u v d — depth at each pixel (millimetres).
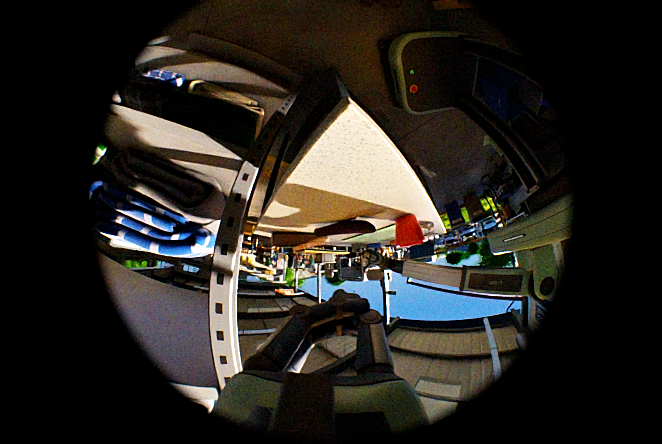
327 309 79
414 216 366
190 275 5370
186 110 169
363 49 419
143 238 68
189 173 161
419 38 205
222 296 92
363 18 246
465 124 718
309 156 159
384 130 654
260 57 369
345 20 266
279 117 269
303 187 224
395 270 493
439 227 641
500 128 217
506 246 161
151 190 95
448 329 1850
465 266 272
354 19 257
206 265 6749
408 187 228
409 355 1587
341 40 378
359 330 69
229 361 51
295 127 937
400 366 1310
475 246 15022
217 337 61
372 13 211
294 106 768
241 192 159
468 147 945
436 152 1116
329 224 431
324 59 485
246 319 3343
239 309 4282
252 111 337
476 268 229
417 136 975
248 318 3458
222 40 199
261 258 10334
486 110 269
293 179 202
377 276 4210
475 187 1719
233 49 273
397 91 512
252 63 386
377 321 67
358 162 171
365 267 509
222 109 252
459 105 411
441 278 318
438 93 421
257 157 195
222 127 267
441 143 993
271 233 573
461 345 1039
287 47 392
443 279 310
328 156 160
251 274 9144
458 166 1263
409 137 1000
